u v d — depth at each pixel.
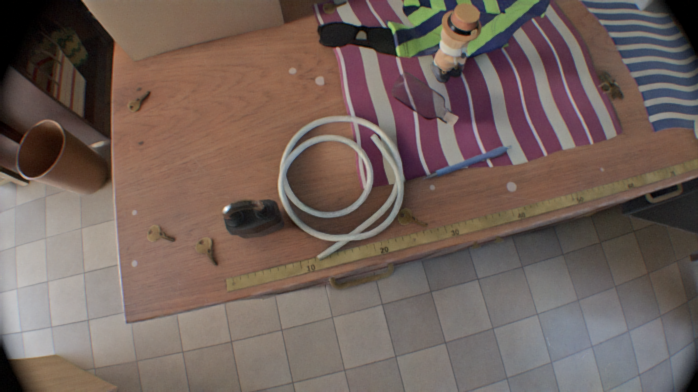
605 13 0.547
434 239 0.436
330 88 0.490
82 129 1.288
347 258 0.428
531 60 0.511
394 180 0.456
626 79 0.511
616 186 0.460
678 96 0.508
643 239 1.345
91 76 1.381
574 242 1.337
